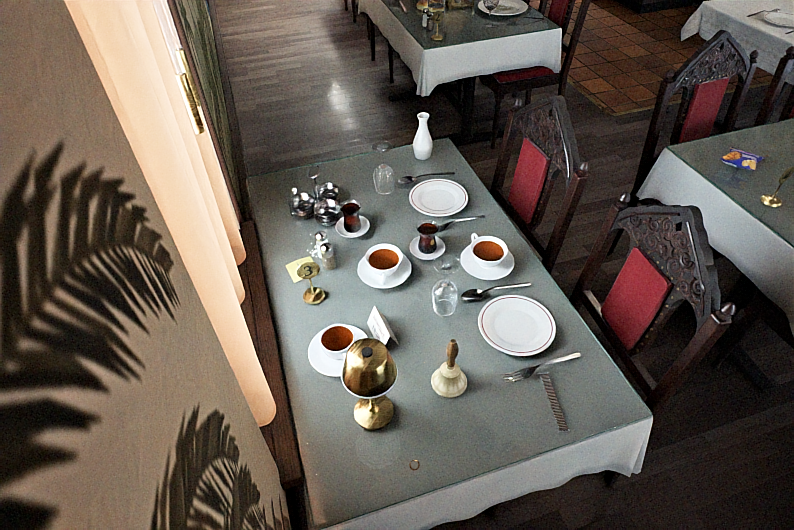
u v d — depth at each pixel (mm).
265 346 1237
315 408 1149
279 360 1210
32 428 219
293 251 1510
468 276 1423
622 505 1696
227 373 721
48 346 249
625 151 3149
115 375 322
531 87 2964
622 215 1387
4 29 285
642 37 4343
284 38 4499
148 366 389
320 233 1422
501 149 1888
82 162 356
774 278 1537
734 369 2050
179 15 1290
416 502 1009
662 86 1922
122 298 369
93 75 432
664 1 4703
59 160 317
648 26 4505
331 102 3668
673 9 4772
